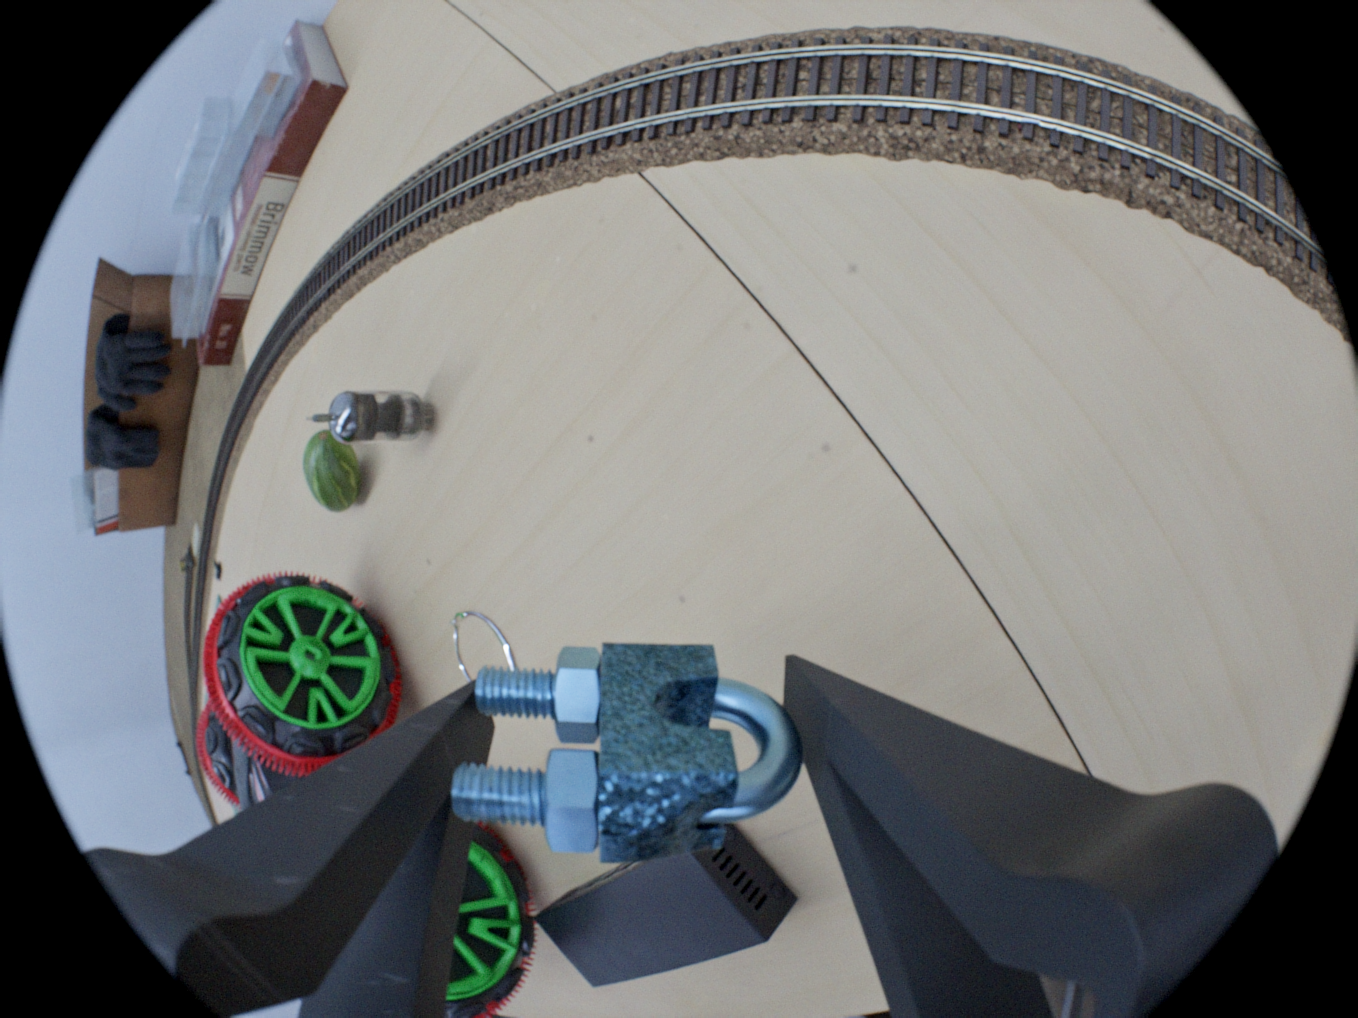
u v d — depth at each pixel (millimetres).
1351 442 70
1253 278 84
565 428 200
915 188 129
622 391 185
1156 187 92
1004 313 123
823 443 152
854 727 67
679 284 170
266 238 346
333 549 313
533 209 199
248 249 342
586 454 196
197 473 525
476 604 238
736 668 173
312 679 230
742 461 165
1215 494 98
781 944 174
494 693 83
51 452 442
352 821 50
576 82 183
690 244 166
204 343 382
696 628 179
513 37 200
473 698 85
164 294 420
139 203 342
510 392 213
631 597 192
